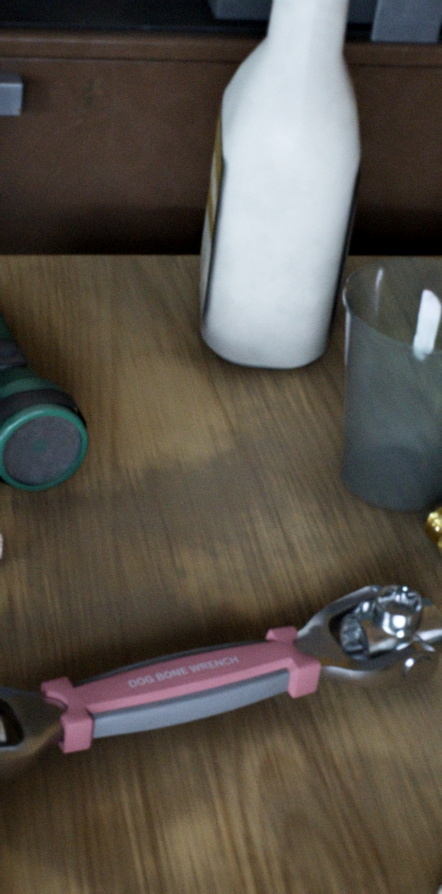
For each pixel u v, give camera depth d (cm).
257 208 104.4
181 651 91.1
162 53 128.3
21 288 114.9
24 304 113.5
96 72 128.7
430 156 137.1
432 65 132.5
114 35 127.4
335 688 90.3
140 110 130.9
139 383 108.4
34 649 90.1
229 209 105.6
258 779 85.0
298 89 102.0
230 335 109.2
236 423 106.4
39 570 94.6
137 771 84.6
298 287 107.1
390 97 133.8
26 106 129.2
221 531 98.6
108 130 131.3
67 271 117.0
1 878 78.9
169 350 111.4
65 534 97.0
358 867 81.6
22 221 134.1
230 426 106.1
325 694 89.9
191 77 130.1
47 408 96.9
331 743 87.3
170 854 81.0
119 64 128.6
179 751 85.9
